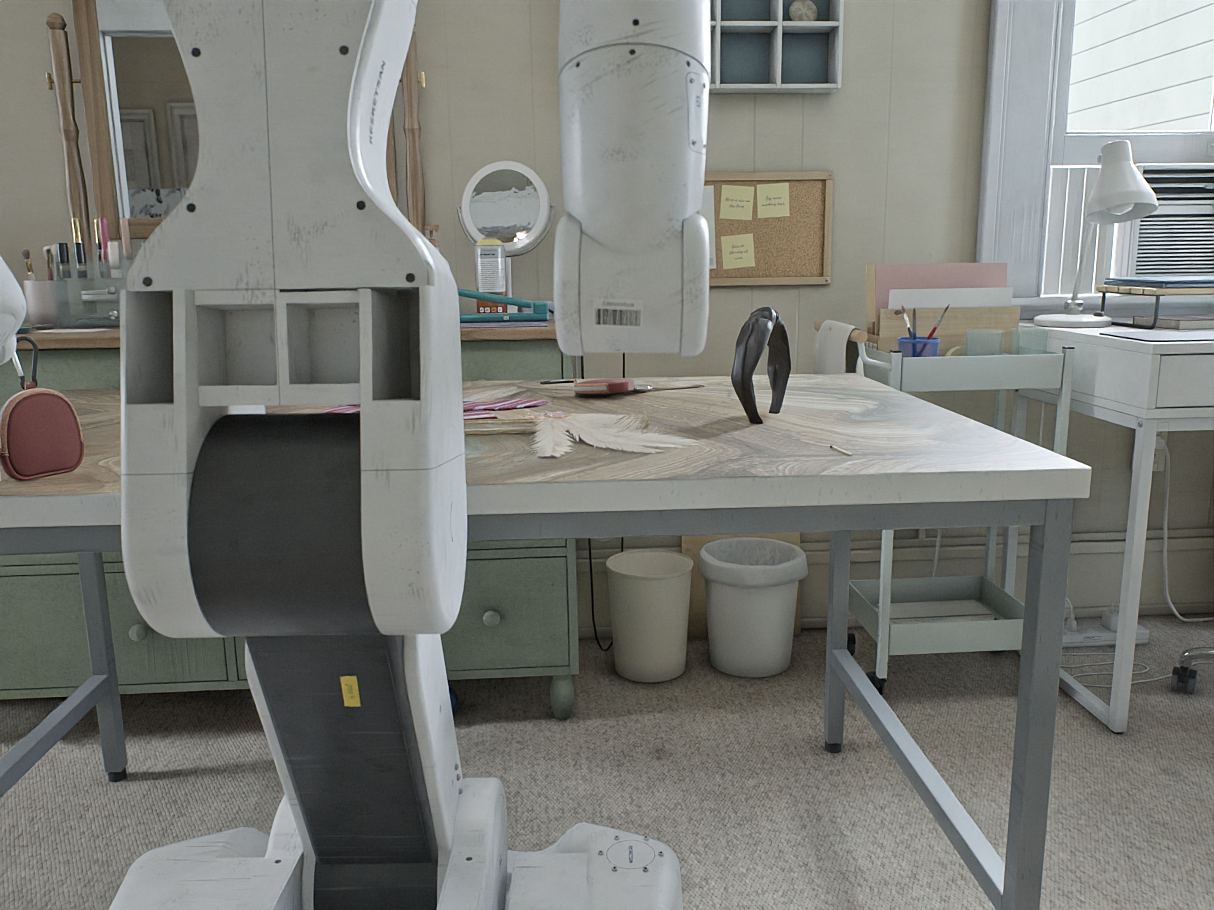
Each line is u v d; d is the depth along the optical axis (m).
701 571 2.274
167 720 2.089
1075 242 2.446
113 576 1.915
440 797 0.826
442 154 2.254
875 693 1.681
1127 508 2.553
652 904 0.895
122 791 1.813
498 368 1.888
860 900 1.481
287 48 0.620
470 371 1.886
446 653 1.997
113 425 1.354
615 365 2.381
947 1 2.267
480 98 2.236
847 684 1.765
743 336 1.270
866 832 1.653
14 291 0.685
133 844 1.648
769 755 1.909
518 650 2.007
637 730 2.016
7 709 2.151
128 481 0.616
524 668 2.015
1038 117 2.317
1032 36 2.279
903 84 2.298
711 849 1.612
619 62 0.564
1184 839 1.621
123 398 0.618
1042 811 1.101
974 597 2.378
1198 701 2.109
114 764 1.838
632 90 0.564
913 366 1.958
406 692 0.745
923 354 2.130
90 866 1.590
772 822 1.686
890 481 1.003
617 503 0.992
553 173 2.280
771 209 2.322
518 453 1.125
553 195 2.290
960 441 1.158
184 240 0.629
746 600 2.203
